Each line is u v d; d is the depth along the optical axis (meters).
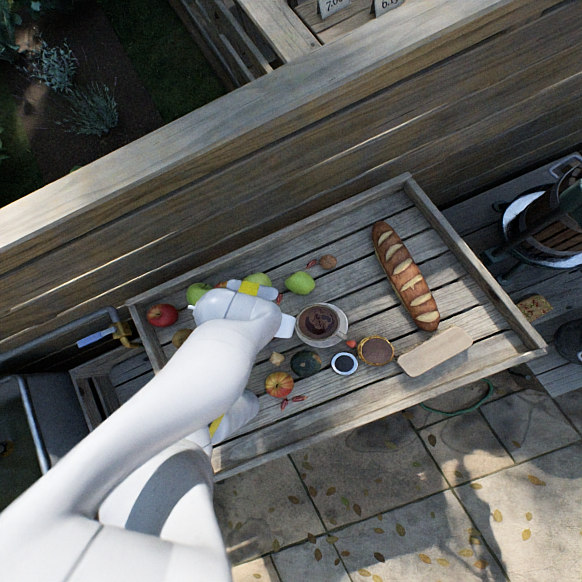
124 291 0.911
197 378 0.221
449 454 1.398
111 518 0.232
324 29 1.018
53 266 0.668
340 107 0.558
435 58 0.537
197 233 0.769
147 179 0.528
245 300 0.371
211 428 0.544
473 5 0.478
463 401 1.432
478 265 0.693
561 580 1.240
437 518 1.357
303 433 0.734
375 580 1.347
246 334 0.303
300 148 0.620
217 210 0.709
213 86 2.157
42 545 0.108
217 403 0.228
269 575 1.429
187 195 0.621
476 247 1.155
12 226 0.555
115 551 0.114
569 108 0.916
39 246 0.594
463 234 1.173
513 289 1.103
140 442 0.174
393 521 1.384
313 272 0.812
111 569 0.107
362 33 0.505
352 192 0.883
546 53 0.639
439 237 0.772
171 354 0.837
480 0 0.478
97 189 0.537
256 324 0.327
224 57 2.115
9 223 0.558
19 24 2.424
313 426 0.734
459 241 0.711
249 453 0.747
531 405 1.380
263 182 0.678
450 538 1.335
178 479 0.236
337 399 0.737
